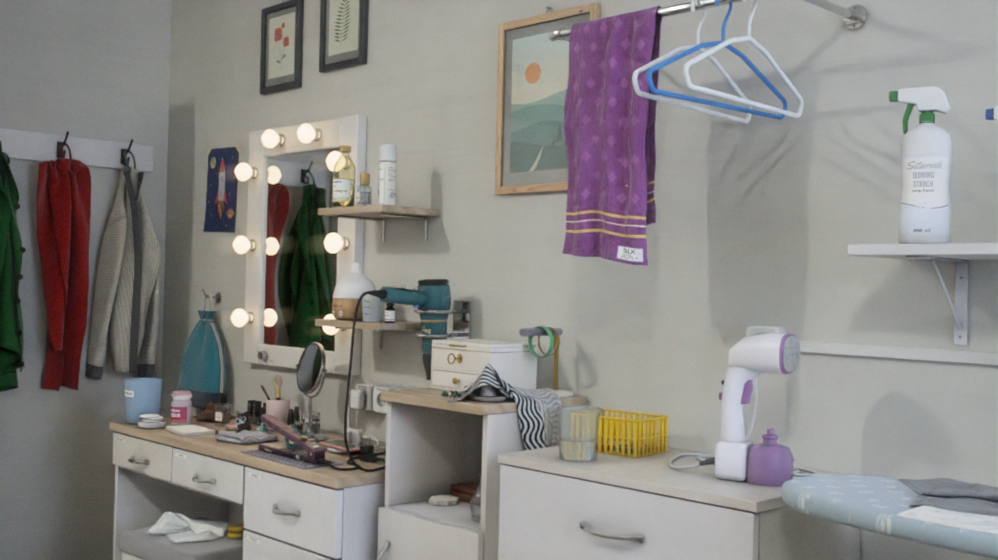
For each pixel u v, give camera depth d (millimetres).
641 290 2429
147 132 4019
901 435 1985
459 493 2621
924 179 1767
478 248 2821
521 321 2701
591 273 2538
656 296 2399
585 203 2168
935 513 1501
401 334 3042
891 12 2019
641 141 2076
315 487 2548
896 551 1987
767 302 2195
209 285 3826
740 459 1939
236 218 3704
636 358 2435
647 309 2416
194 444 2963
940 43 1951
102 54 3893
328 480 2506
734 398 1964
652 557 1916
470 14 2866
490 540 2309
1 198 3526
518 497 2161
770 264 2192
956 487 1617
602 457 2190
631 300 2449
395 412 2548
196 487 2955
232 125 3739
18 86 3684
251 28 3664
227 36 3778
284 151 3432
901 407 1987
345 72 3267
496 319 2766
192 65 3955
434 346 2634
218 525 3222
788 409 2155
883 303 2017
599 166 2158
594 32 2173
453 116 2905
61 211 3684
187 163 3964
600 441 2248
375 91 3157
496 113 2758
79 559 3852
